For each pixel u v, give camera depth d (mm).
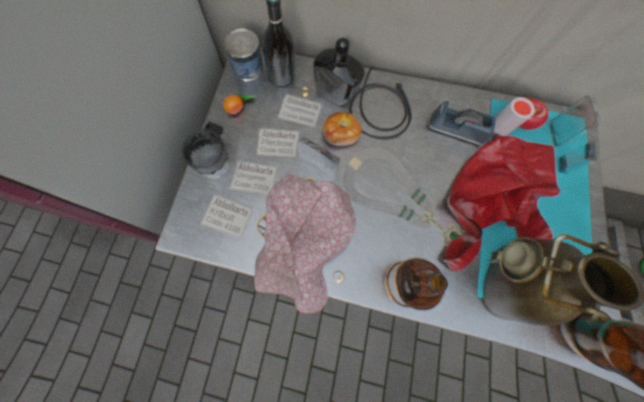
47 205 598
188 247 859
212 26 1097
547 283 608
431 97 997
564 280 585
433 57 979
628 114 998
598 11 732
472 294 807
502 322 785
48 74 537
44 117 547
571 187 889
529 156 919
